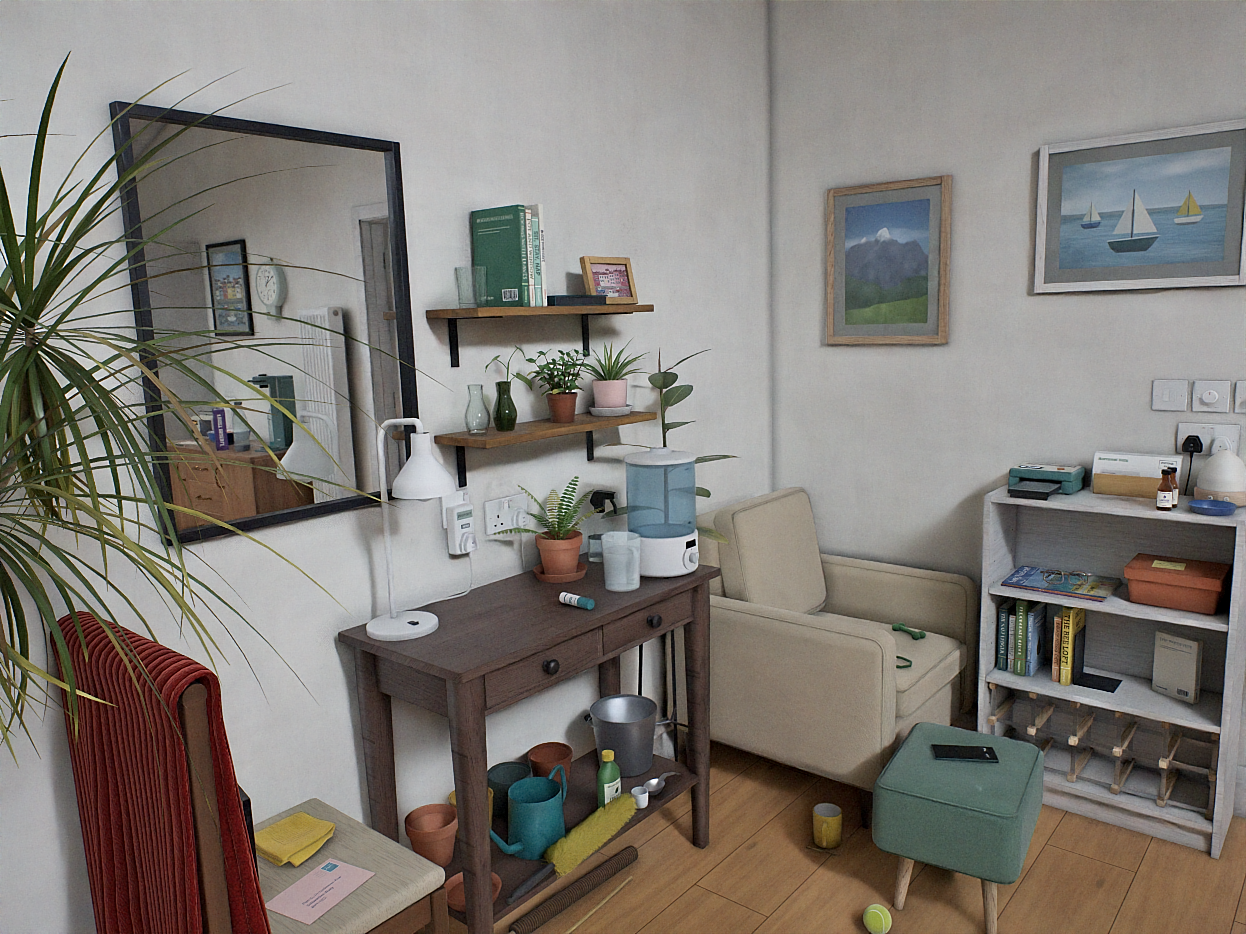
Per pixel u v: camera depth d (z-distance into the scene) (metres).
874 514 3.240
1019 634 2.749
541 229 2.203
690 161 2.933
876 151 3.043
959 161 2.878
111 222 1.640
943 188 2.898
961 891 2.340
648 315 2.832
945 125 2.889
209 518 1.363
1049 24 2.662
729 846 2.570
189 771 1.325
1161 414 2.627
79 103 1.585
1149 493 2.572
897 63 2.956
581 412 2.633
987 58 2.782
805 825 2.662
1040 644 2.805
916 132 2.950
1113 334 2.675
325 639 2.046
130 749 1.425
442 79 2.167
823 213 3.195
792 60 3.184
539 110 2.413
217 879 1.367
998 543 2.769
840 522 3.330
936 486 3.081
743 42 3.107
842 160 3.122
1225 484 2.411
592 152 2.581
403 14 2.071
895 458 3.159
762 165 3.259
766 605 2.903
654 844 2.591
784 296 3.339
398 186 2.062
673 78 2.833
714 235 3.068
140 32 1.651
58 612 1.624
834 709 2.578
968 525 3.031
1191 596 2.444
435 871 1.704
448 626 2.054
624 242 2.718
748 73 3.145
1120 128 2.587
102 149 1.619
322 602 2.032
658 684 3.028
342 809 2.116
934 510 3.098
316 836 1.788
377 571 2.138
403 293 2.096
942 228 2.918
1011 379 2.876
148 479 1.165
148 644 1.425
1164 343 2.596
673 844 2.588
